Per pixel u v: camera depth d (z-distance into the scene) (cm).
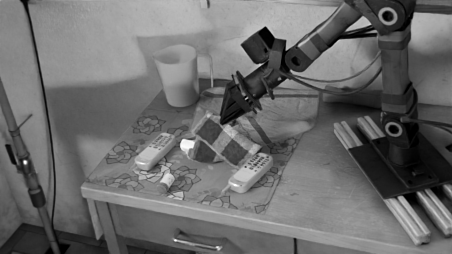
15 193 257.2
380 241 127.6
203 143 151.1
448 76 162.4
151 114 173.7
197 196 143.5
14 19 202.2
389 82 129.2
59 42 201.3
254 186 144.8
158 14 182.0
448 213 128.4
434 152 144.3
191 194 144.3
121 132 215.5
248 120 165.8
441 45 158.2
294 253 140.7
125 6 184.4
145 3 181.4
